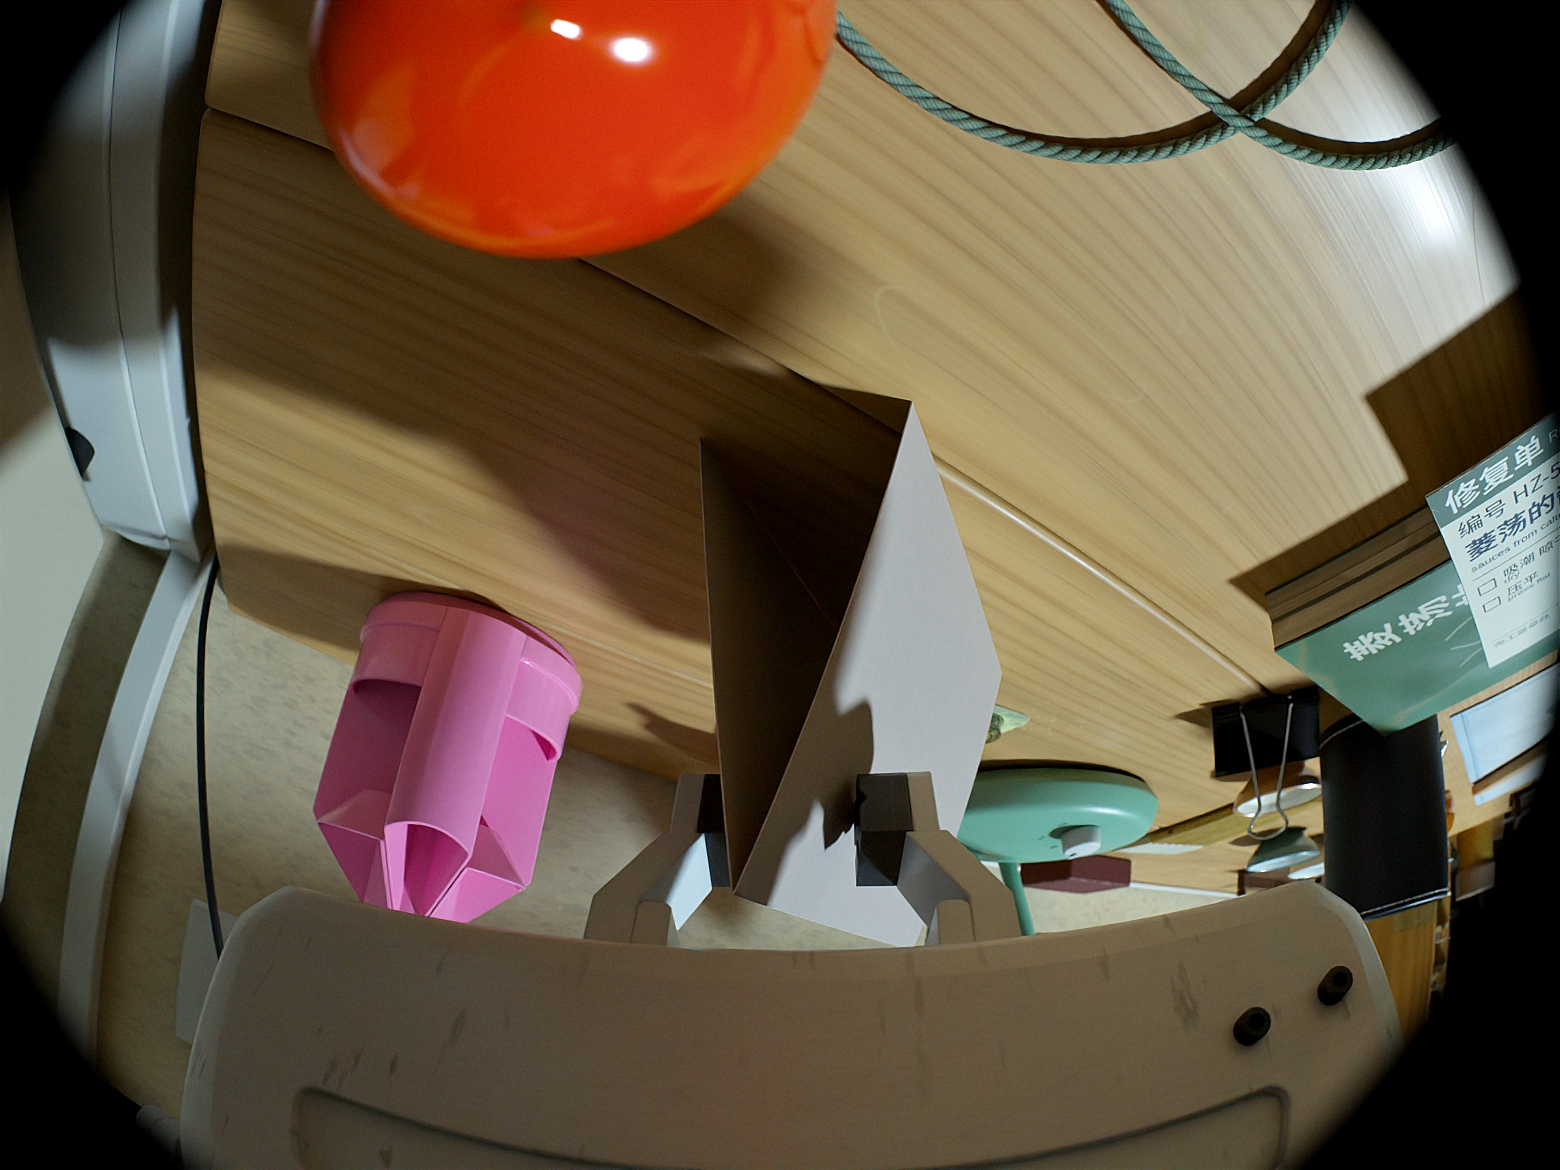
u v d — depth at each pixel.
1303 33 0.064
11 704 0.177
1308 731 0.240
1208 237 0.104
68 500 0.201
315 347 0.163
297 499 0.229
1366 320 0.105
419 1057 0.083
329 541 0.252
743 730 0.146
